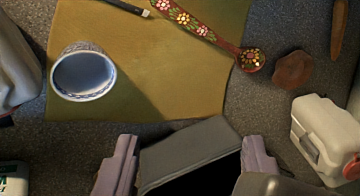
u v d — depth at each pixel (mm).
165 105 655
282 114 793
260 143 219
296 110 756
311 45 757
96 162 636
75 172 625
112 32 567
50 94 558
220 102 706
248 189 75
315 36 753
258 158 204
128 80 607
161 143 655
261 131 784
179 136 664
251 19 671
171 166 594
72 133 598
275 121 791
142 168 604
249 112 749
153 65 617
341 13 725
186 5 605
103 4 545
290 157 855
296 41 736
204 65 661
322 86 816
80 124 598
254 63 701
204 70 665
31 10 506
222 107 713
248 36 681
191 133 667
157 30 598
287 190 67
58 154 600
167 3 579
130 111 629
